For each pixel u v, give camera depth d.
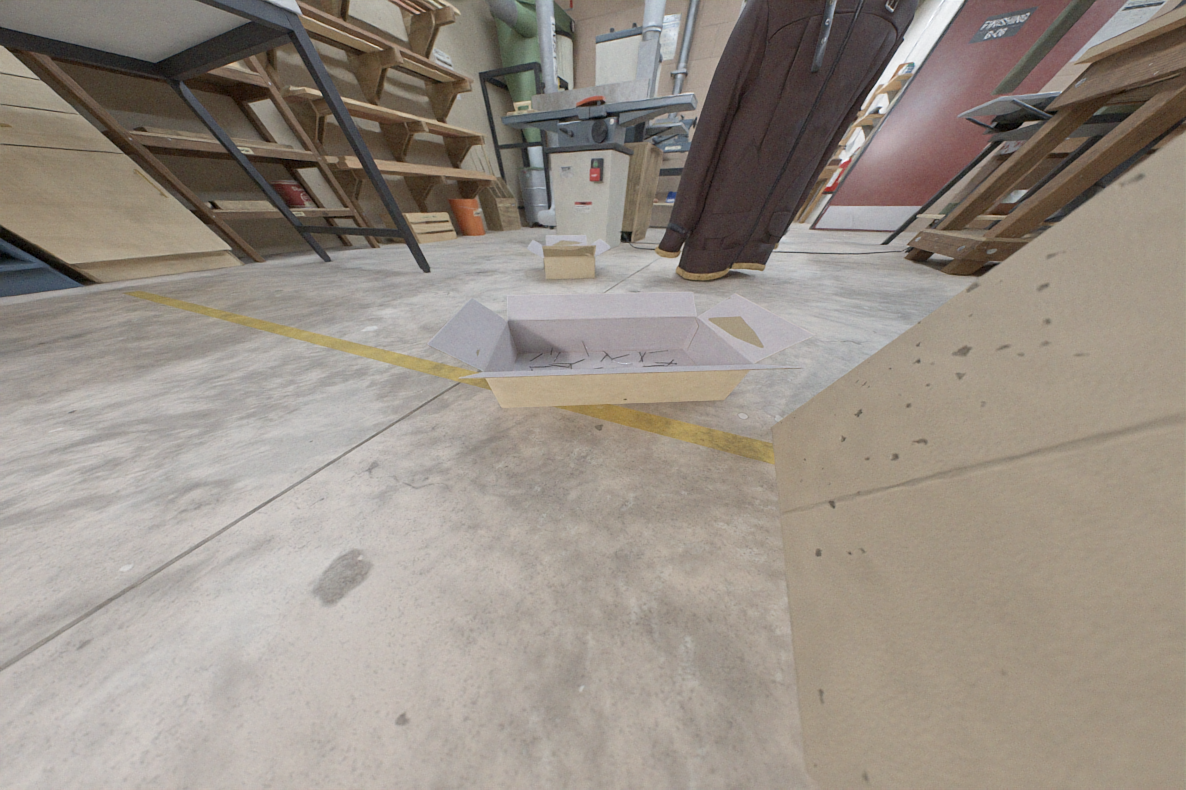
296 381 0.496
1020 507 0.119
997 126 1.475
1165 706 0.075
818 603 0.193
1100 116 1.153
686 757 0.158
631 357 0.565
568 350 0.582
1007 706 0.100
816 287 1.027
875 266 1.357
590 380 0.374
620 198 1.695
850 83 0.684
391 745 0.162
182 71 0.895
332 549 0.254
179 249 1.229
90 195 1.018
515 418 0.408
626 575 0.235
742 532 0.266
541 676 0.185
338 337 0.659
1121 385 0.107
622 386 0.391
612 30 1.415
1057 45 1.814
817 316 0.767
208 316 0.787
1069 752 0.085
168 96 1.281
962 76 2.054
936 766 0.110
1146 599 0.084
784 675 0.185
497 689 0.180
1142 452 0.096
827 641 0.175
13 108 0.865
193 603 0.220
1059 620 0.097
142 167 1.295
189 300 0.920
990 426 0.142
